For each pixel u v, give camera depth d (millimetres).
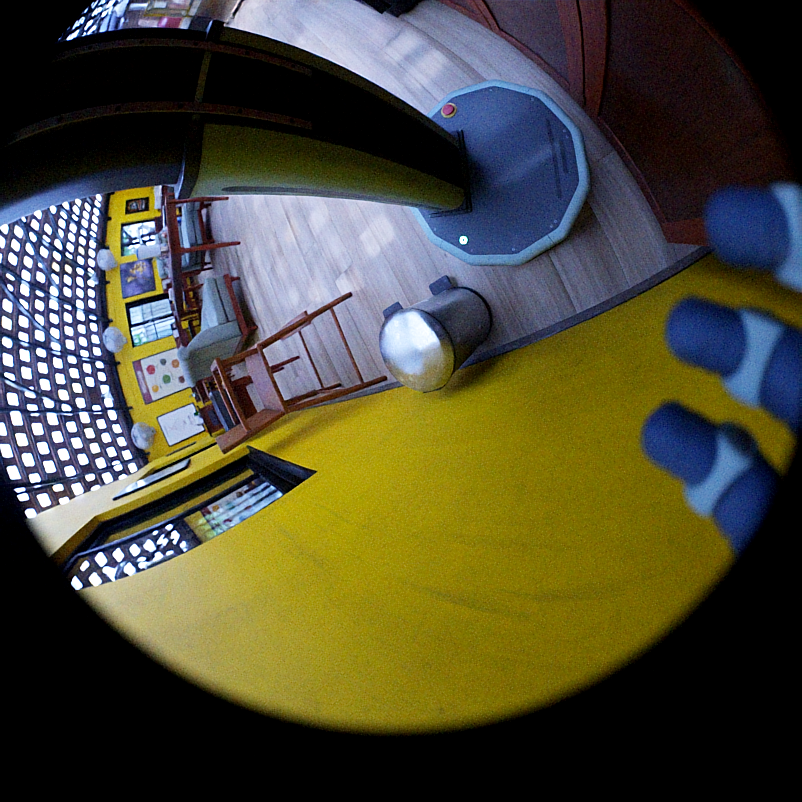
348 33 882
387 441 571
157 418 3393
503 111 467
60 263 1775
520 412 392
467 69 656
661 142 220
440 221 658
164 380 3833
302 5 999
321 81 228
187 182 160
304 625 104
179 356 1684
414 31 697
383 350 723
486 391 571
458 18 571
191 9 1155
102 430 2018
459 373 849
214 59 123
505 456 300
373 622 107
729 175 88
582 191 422
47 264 1388
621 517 104
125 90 71
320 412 1426
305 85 212
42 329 990
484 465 306
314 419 1284
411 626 96
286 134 211
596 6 93
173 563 186
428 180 439
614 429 207
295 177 246
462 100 515
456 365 644
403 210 1001
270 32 1310
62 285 1810
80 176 71
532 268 748
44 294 1273
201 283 4293
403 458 448
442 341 602
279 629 93
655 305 371
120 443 2348
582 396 315
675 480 88
